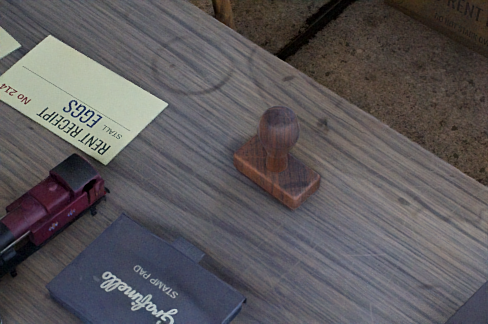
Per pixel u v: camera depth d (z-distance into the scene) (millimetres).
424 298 776
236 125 870
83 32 930
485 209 823
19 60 908
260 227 811
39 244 790
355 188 833
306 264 792
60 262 792
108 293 759
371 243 804
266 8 2253
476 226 813
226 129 867
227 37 928
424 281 784
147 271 770
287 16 2239
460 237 807
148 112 875
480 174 1999
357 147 857
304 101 886
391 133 866
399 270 790
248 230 810
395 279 785
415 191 832
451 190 833
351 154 853
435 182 837
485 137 2051
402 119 2076
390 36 2207
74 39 925
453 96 2112
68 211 793
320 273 788
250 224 813
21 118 873
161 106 879
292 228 811
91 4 950
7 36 925
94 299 756
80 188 791
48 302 772
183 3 952
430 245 803
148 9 947
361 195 830
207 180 837
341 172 843
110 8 948
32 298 773
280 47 2187
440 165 847
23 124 869
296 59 2167
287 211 820
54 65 905
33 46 920
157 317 748
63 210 788
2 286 779
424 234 809
